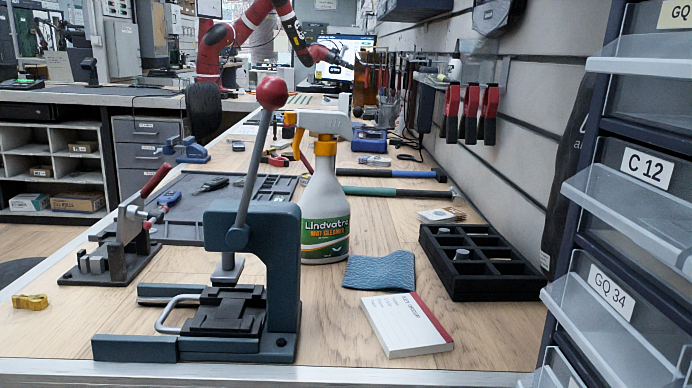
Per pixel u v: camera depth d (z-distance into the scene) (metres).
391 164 1.263
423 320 0.514
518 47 0.729
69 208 2.743
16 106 2.533
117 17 4.292
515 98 0.733
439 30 1.322
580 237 0.255
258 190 0.950
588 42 0.524
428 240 0.691
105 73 4.123
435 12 1.269
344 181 1.081
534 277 0.579
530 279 0.576
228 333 0.444
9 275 1.158
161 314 0.476
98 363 0.437
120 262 0.561
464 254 0.629
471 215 0.893
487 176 0.853
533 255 0.645
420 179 1.130
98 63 4.096
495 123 0.788
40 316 0.505
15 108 2.521
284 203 0.461
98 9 3.958
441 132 0.833
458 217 0.851
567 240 0.267
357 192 0.972
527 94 0.687
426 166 1.264
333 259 0.660
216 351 0.442
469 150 1.011
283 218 0.437
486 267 0.609
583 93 0.421
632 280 0.209
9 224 2.751
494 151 0.821
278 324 0.473
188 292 0.532
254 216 0.436
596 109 0.242
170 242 0.695
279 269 0.453
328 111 0.613
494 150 0.821
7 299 0.535
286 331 0.476
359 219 0.842
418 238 0.751
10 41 6.100
